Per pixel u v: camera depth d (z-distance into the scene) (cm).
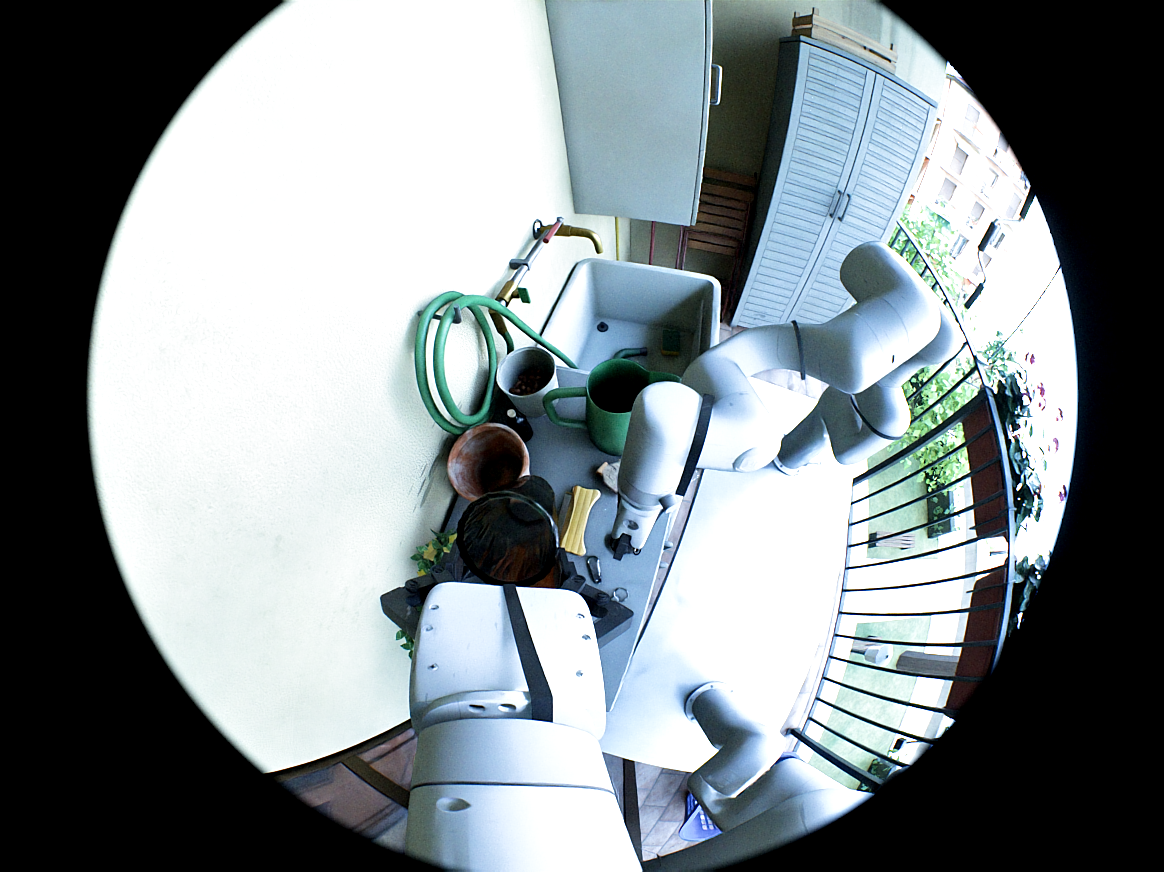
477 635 12.4
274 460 23.8
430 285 44.3
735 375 31.0
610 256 155.0
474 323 58.7
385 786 18.9
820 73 53.2
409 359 43.9
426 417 50.5
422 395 43.2
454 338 53.7
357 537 37.2
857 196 88.8
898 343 21.4
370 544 39.9
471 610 14.4
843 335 24.1
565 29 42.4
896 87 37.2
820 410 55.9
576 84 56.4
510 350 67.7
